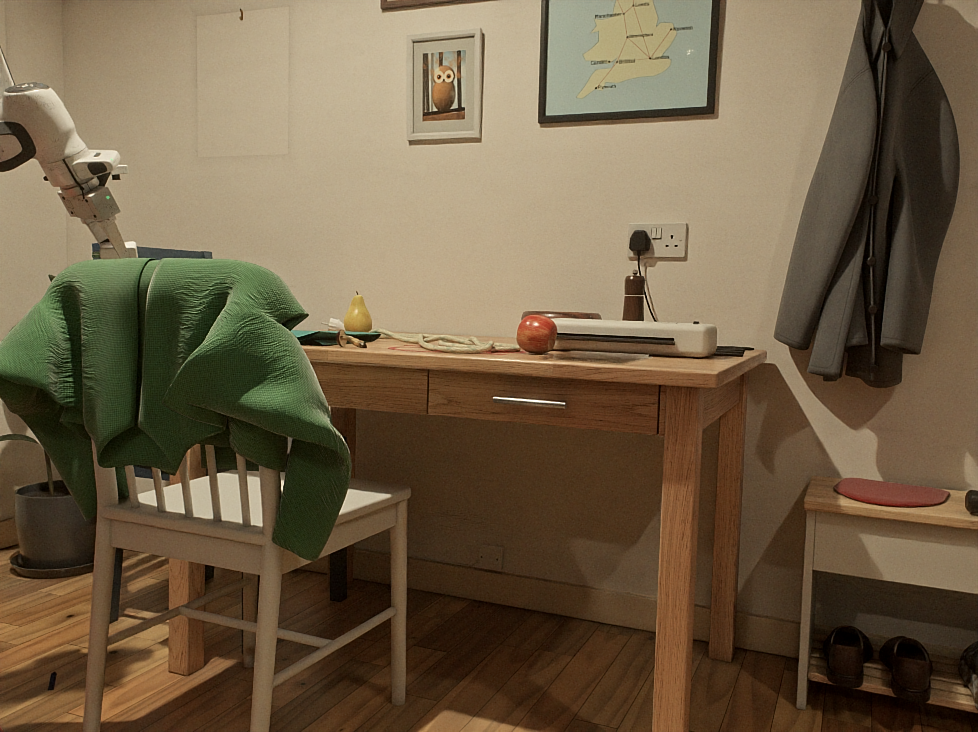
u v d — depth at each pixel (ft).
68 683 6.260
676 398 4.888
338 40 8.337
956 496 6.284
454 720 5.847
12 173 9.196
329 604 7.909
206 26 8.916
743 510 7.149
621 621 7.559
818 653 6.511
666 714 5.027
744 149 6.970
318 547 4.668
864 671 6.228
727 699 6.285
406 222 8.179
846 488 6.285
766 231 6.944
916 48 6.202
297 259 8.675
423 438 8.254
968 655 6.190
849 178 6.113
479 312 7.948
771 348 6.984
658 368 4.813
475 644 7.105
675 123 7.165
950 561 5.753
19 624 7.303
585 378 4.968
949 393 6.522
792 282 6.571
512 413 5.321
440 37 7.844
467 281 7.975
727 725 5.906
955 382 6.502
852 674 5.930
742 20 6.918
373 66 8.209
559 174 7.573
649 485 7.438
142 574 8.600
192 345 4.523
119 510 5.174
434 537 8.274
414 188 8.124
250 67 8.743
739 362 5.488
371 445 8.480
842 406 6.809
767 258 6.953
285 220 8.700
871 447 6.749
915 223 6.340
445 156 7.982
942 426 6.553
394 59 8.120
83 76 9.587
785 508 7.021
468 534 8.133
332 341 5.969
